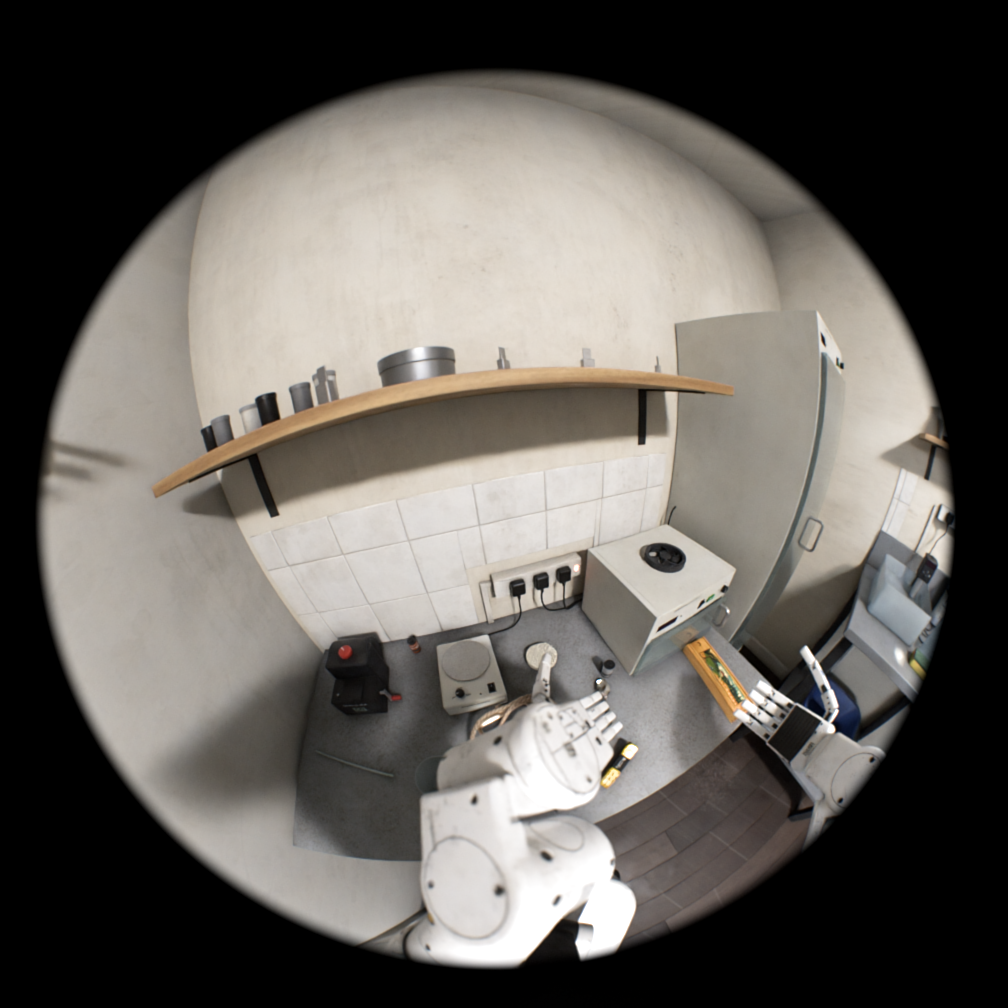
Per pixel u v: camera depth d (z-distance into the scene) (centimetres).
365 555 49.8
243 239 13.9
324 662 54.5
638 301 39.2
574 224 28.8
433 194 21.5
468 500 50.4
